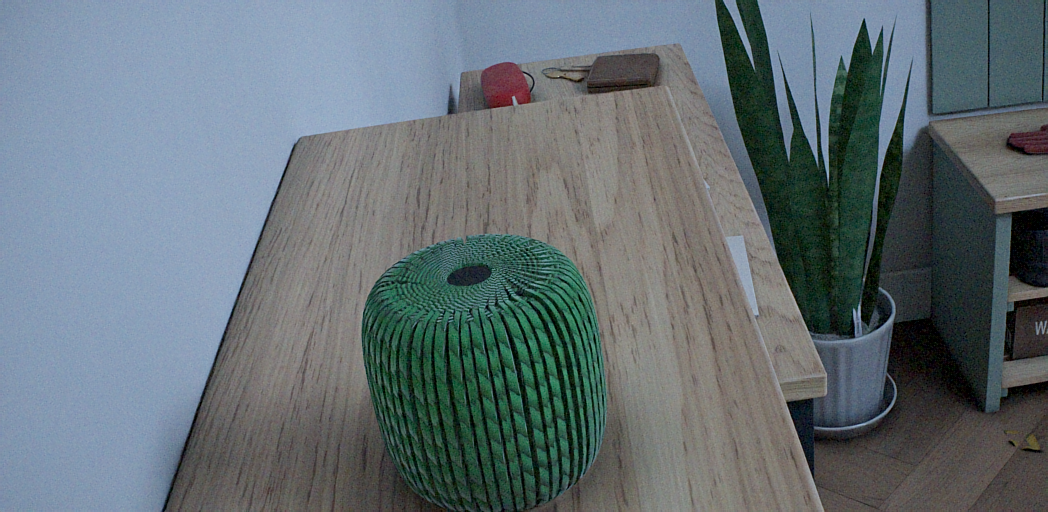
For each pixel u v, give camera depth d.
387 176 0.648
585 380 0.378
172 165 0.485
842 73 2.194
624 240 0.546
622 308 0.494
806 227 2.115
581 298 0.378
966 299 2.292
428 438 0.371
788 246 2.143
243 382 0.483
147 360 0.428
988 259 2.130
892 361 2.454
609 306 0.497
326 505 0.406
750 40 2.079
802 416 1.057
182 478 0.430
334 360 0.489
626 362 0.459
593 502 0.389
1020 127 2.273
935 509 2.039
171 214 0.477
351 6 0.998
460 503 0.384
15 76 0.342
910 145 2.402
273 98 0.680
